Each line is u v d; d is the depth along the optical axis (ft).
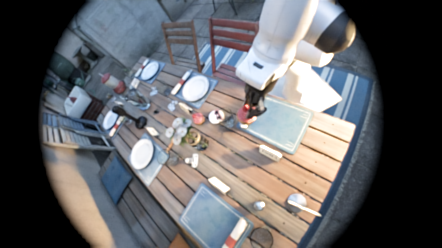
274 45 0.843
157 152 2.921
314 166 1.823
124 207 3.910
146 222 3.474
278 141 2.116
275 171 1.997
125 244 3.079
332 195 3.340
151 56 9.444
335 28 0.763
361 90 3.914
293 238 1.602
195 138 2.409
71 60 12.781
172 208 2.365
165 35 4.808
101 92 10.567
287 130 2.124
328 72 4.558
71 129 5.613
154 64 4.170
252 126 2.359
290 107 2.233
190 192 2.354
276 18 0.723
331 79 4.436
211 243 1.921
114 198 4.033
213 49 4.080
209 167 2.395
